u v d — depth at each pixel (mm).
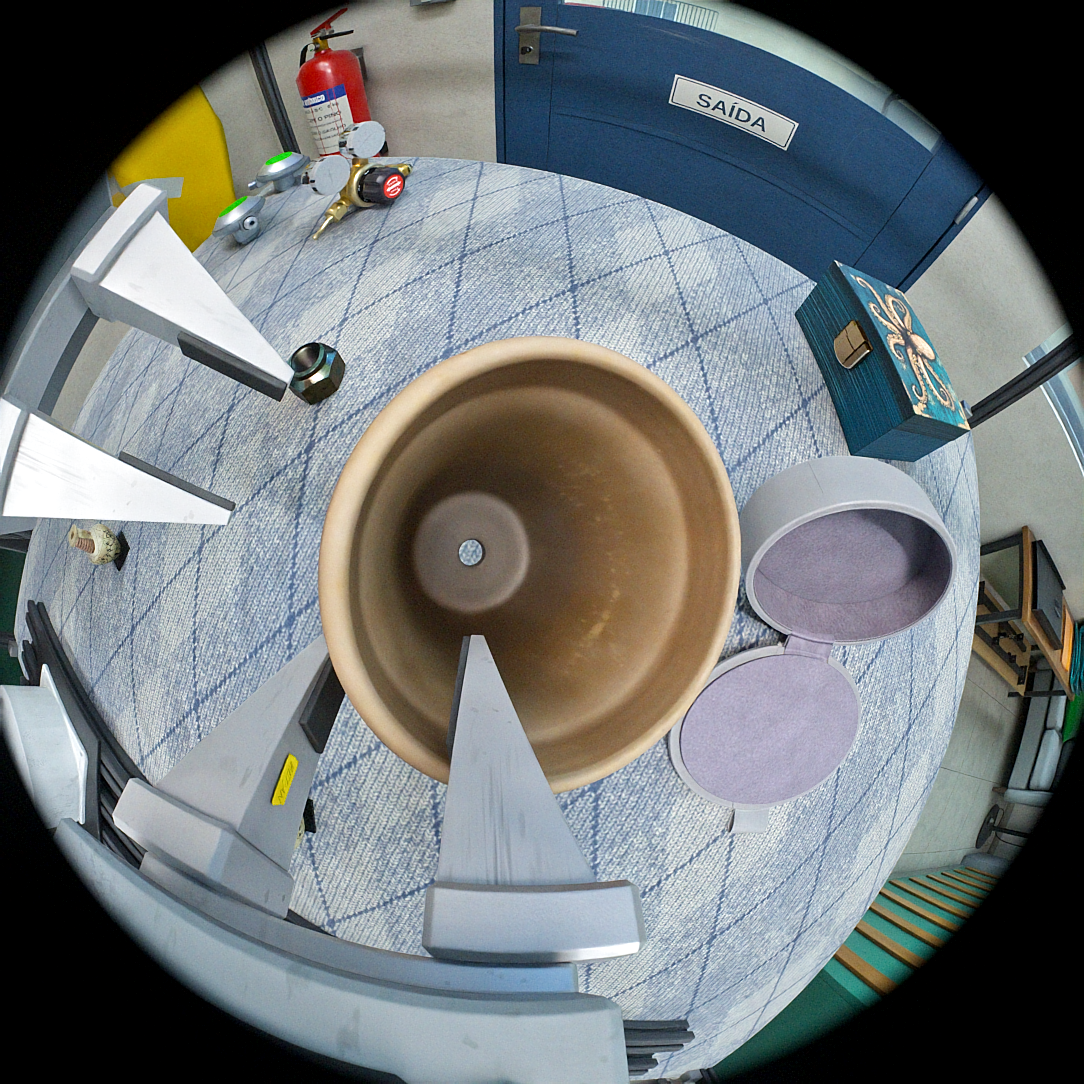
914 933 298
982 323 370
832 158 332
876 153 256
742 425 266
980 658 1058
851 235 463
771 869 191
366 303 281
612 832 201
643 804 206
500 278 289
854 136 255
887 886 680
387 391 261
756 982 155
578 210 321
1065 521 436
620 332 279
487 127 571
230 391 260
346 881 182
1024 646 902
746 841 198
